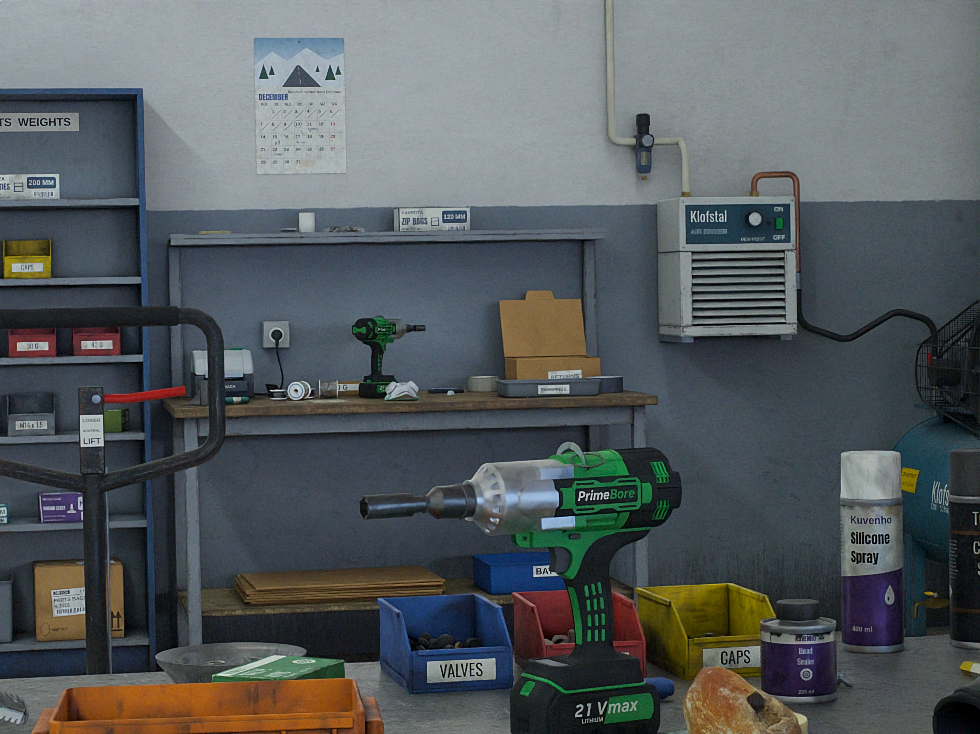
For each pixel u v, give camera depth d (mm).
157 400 8076
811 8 8441
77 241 7993
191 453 3913
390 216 8198
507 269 8276
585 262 8279
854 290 8502
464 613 2581
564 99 8293
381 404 7455
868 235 8505
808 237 8466
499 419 7569
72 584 7802
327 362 8175
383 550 8229
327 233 7970
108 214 8008
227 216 8099
